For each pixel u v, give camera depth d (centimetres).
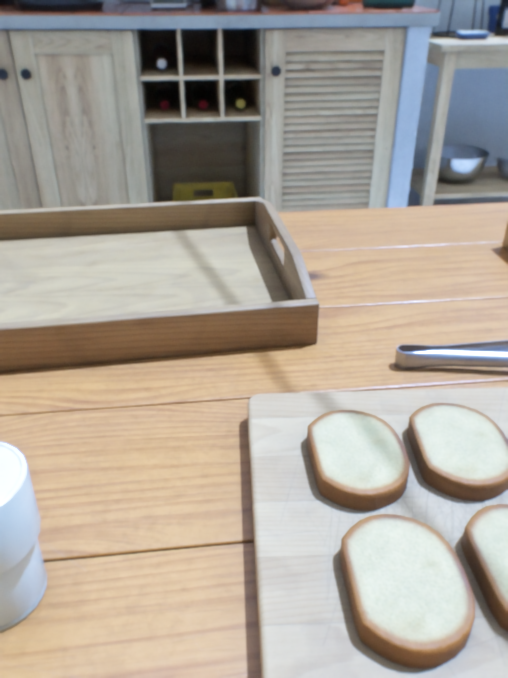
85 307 63.7
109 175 230.8
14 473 31.8
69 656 32.7
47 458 45.6
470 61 238.9
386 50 219.0
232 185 272.8
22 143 220.9
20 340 53.8
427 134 295.5
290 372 55.2
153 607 35.1
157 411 50.4
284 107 225.1
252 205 82.4
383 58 220.5
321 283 70.7
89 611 34.9
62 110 217.5
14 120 216.7
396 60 221.1
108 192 234.0
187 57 258.2
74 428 48.5
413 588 32.0
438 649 29.3
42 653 32.8
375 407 47.3
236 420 49.4
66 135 221.9
